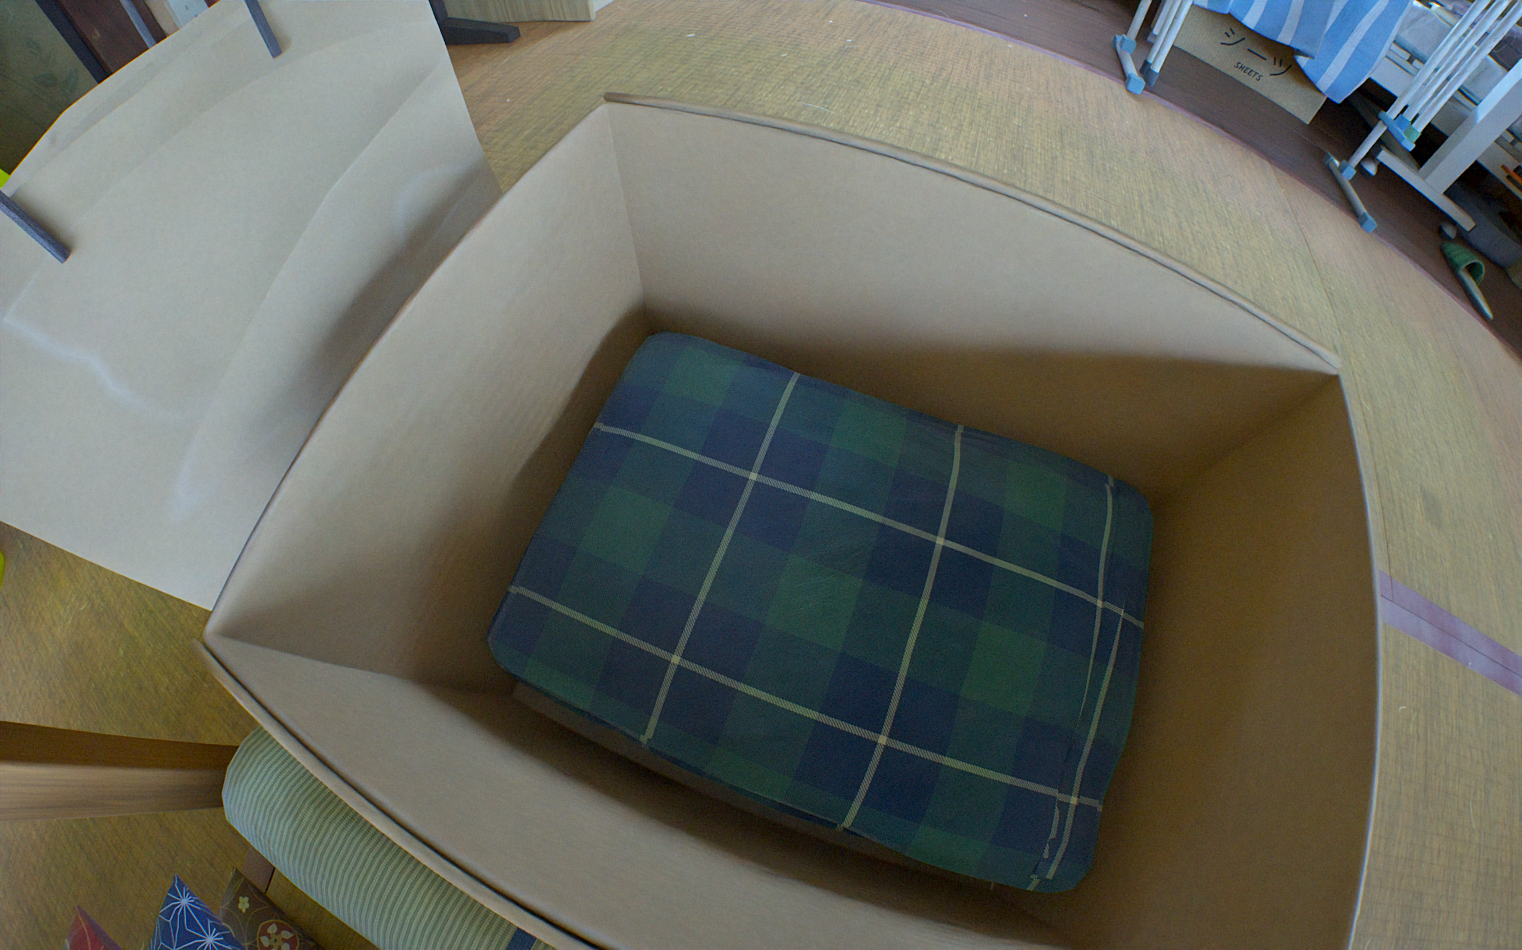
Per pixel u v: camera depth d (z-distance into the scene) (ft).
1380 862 0.691
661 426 0.758
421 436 0.564
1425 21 1.286
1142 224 1.653
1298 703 0.387
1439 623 0.941
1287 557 0.481
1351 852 0.243
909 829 0.539
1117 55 2.452
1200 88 2.399
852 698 0.591
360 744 0.358
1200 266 1.571
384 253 0.696
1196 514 0.713
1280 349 0.478
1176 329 0.552
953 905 0.642
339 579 0.498
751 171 0.652
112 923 0.677
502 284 0.603
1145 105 2.142
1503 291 1.878
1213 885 0.383
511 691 1.015
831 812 0.559
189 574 0.507
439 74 0.636
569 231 0.687
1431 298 1.673
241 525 0.583
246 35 0.355
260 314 0.530
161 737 0.931
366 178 0.610
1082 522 0.685
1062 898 0.631
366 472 0.497
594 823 0.486
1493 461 1.197
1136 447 0.761
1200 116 2.179
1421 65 1.493
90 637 1.028
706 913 0.364
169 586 0.478
